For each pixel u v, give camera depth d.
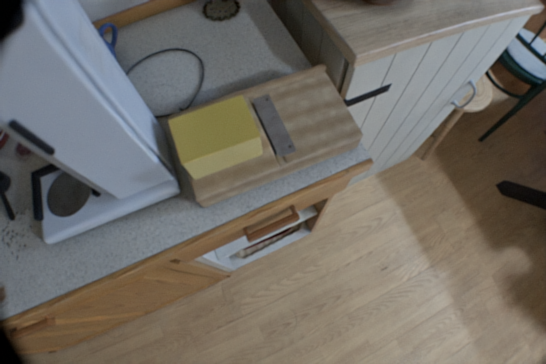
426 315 1.196
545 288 1.228
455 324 1.179
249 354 1.134
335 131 0.442
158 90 0.522
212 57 0.553
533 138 1.552
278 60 0.552
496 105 1.633
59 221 0.395
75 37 0.214
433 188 1.421
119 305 0.678
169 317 1.181
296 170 0.457
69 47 0.202
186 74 0.537
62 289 0.386
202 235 0.422
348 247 1.306
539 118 1.610
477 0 0.530
